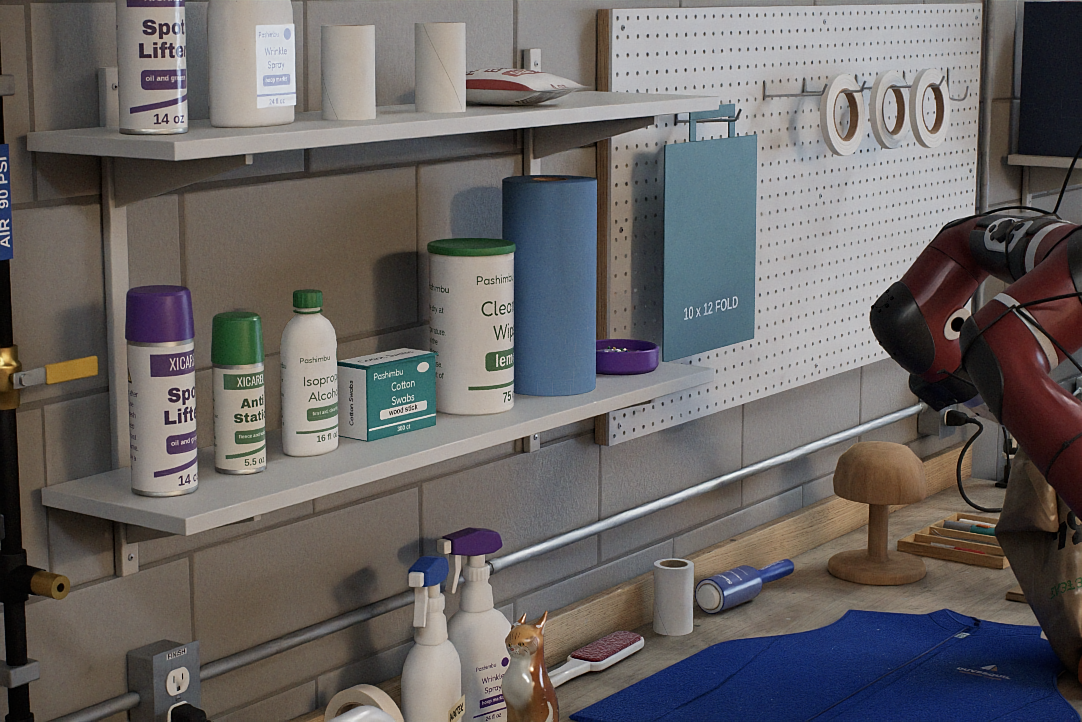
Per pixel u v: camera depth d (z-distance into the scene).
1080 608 2.792
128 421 2.204
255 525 2.404
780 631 3.051
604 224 2.895
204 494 2.088
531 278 2.561
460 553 2.574
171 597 2.306
